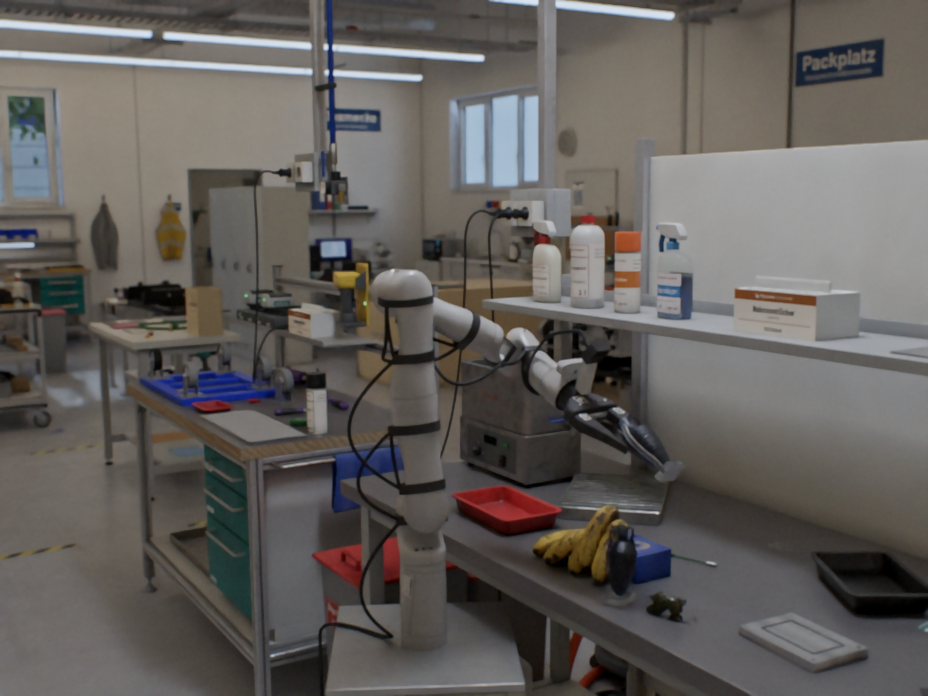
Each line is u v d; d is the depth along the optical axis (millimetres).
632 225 10730
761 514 2478
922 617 1863
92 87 12593
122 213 12940
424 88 14799
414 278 1963
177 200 13273
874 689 1592
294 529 3369
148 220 13113
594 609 1914
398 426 2012
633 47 11015
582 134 11858
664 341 2839
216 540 3528
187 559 4175
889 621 1847
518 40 12769
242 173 16546
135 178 12974
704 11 9503
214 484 3629
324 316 3914
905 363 1825
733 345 2169
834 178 2324
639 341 2896
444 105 14372
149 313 13250
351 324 3829
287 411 3690
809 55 9094
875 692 1583
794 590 1997
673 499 2609
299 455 3300
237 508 3367
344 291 3823
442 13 10626
